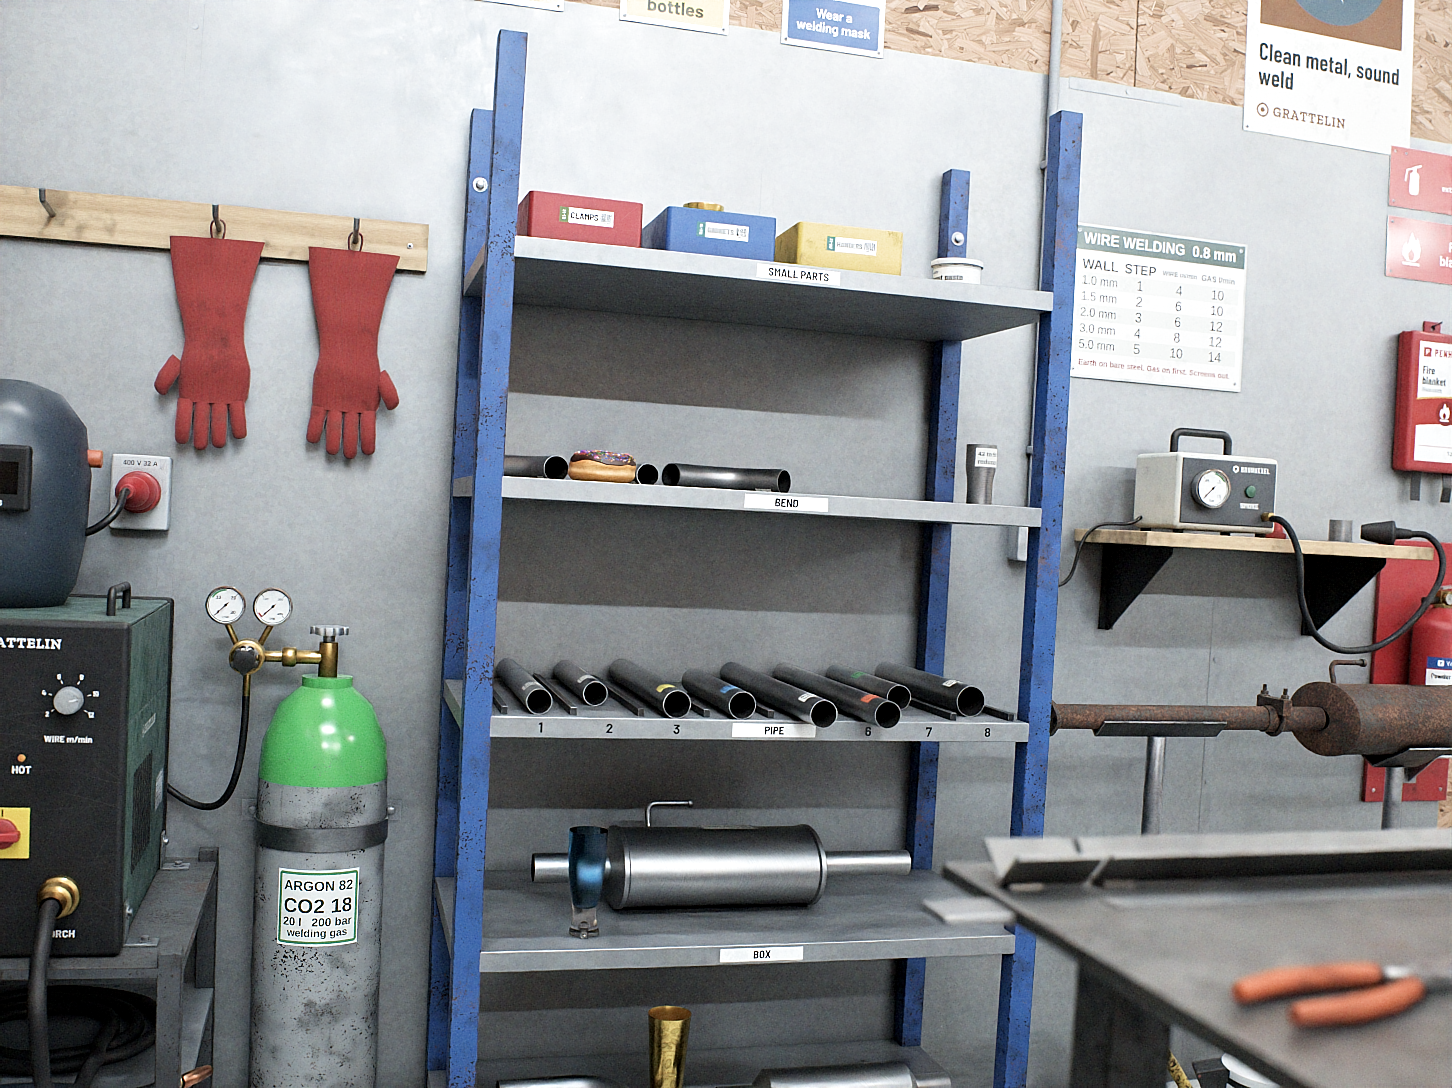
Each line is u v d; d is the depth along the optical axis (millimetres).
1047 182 2217
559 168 2435
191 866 2223
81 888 1745
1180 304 2765
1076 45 2692
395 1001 2406
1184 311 2768
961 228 2591
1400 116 2899
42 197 2119
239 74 2288
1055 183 2191
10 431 1863
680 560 2516
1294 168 2834
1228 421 2809
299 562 2341
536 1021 2473
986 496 2277
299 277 2325
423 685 2402
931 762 2610
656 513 2501
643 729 2036
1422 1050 676
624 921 2177
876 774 2630
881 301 2189
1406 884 1023
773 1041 2593
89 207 2217
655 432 2496
